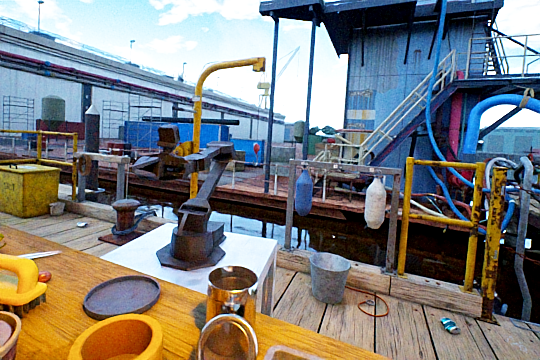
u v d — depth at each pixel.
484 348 1.596
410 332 1.698
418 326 1.758
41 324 0.406
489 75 7.122
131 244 0.929
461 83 7.407
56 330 0.396
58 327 0.402
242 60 2.292
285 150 13.651
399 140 8.054
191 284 0.704
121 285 0.515
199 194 0.934
